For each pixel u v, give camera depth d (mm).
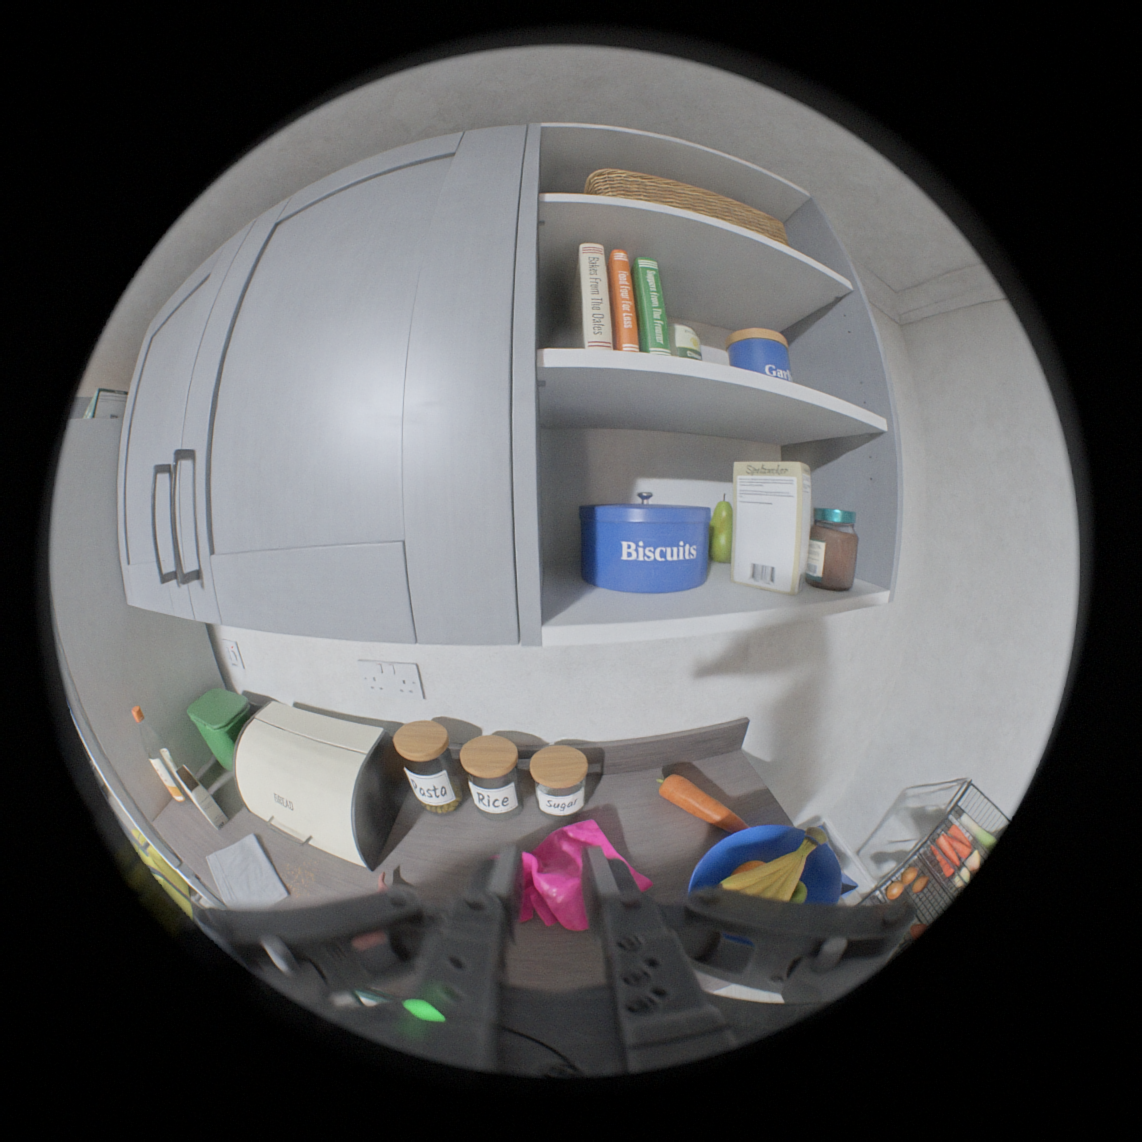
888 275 347
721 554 494
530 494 257
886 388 251
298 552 253
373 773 468
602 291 293
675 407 372
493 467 252
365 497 259
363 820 386
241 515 250
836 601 293
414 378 233
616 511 356
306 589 260
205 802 233
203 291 146
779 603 302
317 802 368
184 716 372
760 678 674
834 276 226
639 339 335
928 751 474
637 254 310
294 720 515
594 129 157
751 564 363
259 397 227
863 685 725
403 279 218
